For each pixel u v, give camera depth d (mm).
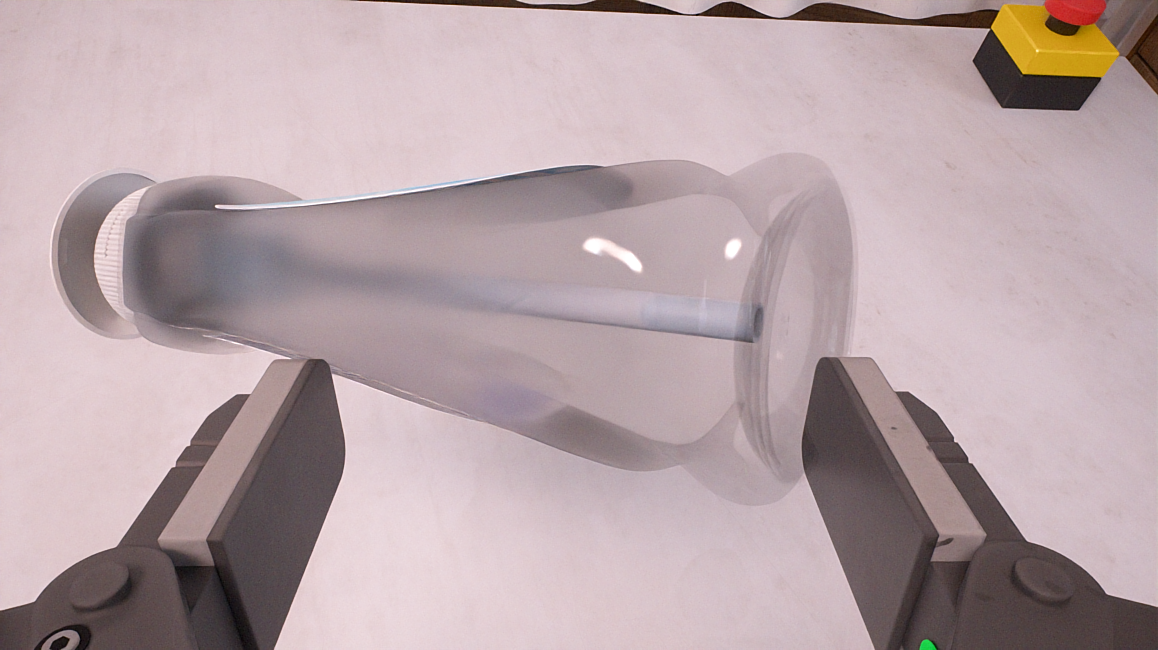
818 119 576
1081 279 487
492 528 356
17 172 481
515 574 343
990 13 891
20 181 476
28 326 408
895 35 661
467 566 344
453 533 353
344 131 528
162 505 86
